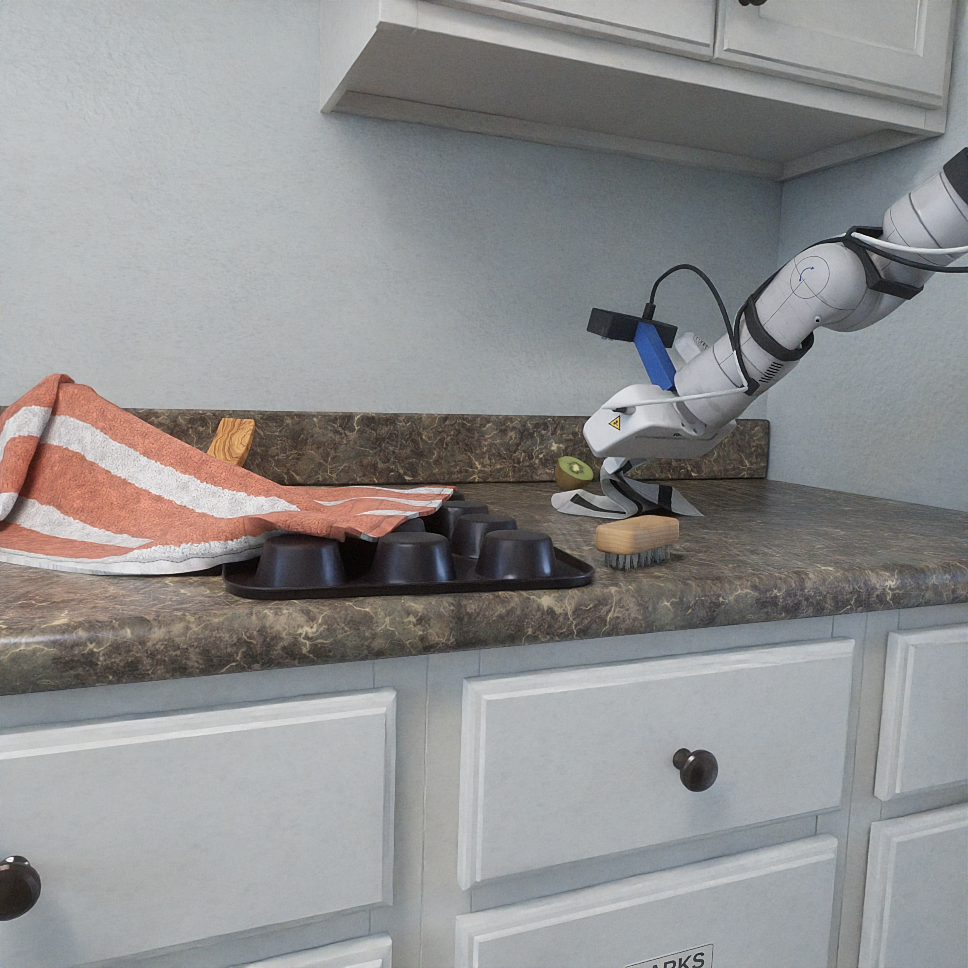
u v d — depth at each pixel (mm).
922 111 1073
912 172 1145
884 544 812
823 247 739
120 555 601
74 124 984
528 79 1015
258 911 528
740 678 653
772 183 1366
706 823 658
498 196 1192
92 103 988
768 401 1414
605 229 1262
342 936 574
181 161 1032
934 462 1121
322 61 1062
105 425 753
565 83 1025
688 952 666
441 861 596
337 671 550
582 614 586
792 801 690
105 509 726
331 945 569
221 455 998
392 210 1138
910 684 726
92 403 759
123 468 744
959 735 758
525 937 606
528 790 592
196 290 1057
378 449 1151
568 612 582
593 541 779
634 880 655
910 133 1123
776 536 839
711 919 672
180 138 1028
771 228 1376
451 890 602
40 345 999
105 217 1008
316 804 534
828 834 733
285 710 524
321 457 1123
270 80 1059
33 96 965
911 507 1099
